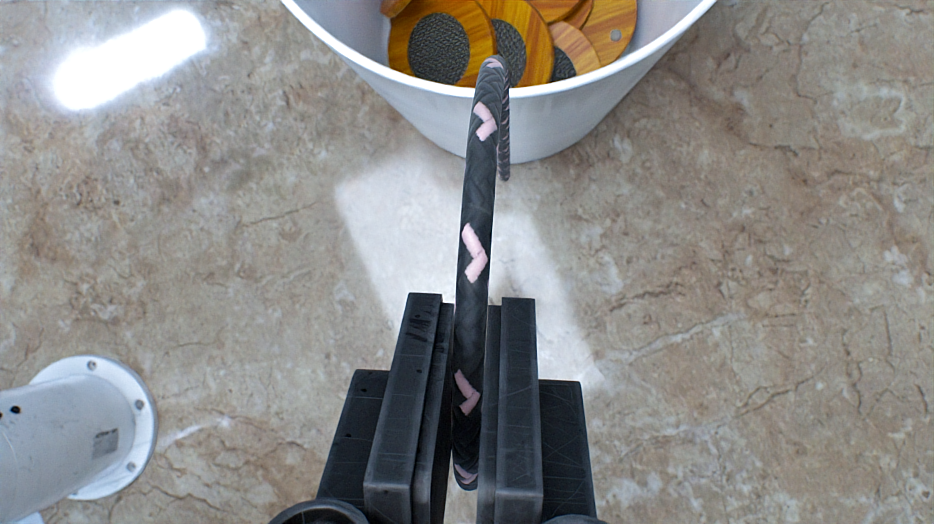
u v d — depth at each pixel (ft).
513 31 1.785
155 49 2.049
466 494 1.973
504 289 1.972
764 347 1.921
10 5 2.081
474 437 0.367
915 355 1.894
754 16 1.932
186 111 2.041
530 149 1.657
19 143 2.075
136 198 2.049
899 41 1.905
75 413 1.777
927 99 1.899
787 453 1.914
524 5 1.752
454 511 1.975
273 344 2.016
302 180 2.015
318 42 2.016
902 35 1.905
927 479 1.888
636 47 1.880
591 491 0.278
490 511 0.255
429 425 0.277
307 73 2.017
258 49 2.028
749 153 1.929
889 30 1.907
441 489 0.321
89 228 2.057
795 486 1.912
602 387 1.950
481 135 0.350
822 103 1.917
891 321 1.899
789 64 1.925
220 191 2.031
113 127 2.056
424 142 1.992
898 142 1.903
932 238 1.894
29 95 2.074
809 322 1.914
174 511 2.031
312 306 2.009
